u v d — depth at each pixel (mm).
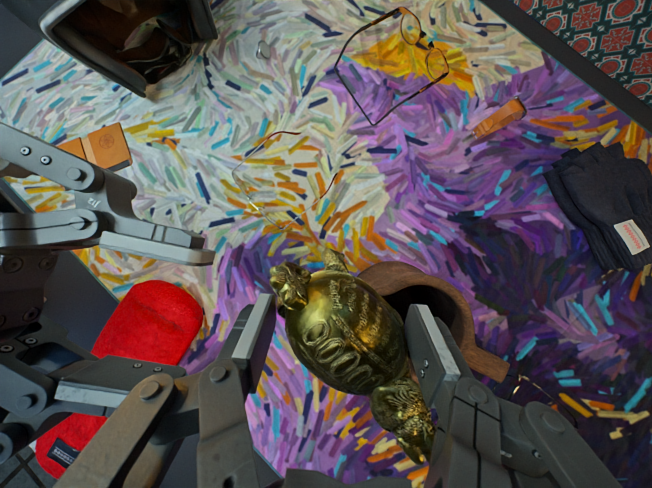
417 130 420
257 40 444
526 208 403
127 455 58
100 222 92
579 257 394
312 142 425
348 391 101
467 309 227
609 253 371
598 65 417
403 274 242
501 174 409
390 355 98
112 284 417
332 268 111
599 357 381
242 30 447
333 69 435
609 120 410
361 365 93
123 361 107
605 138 408
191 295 410
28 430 90
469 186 409
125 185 108
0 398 85
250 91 437
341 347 91
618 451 369
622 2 351
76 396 88
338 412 387
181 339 365
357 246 408
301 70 437
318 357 93
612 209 353
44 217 89
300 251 410
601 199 356
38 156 90
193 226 420
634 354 379
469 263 399
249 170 425
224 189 424
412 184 413
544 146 410
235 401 70
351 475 379
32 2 257
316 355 93
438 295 273
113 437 61
